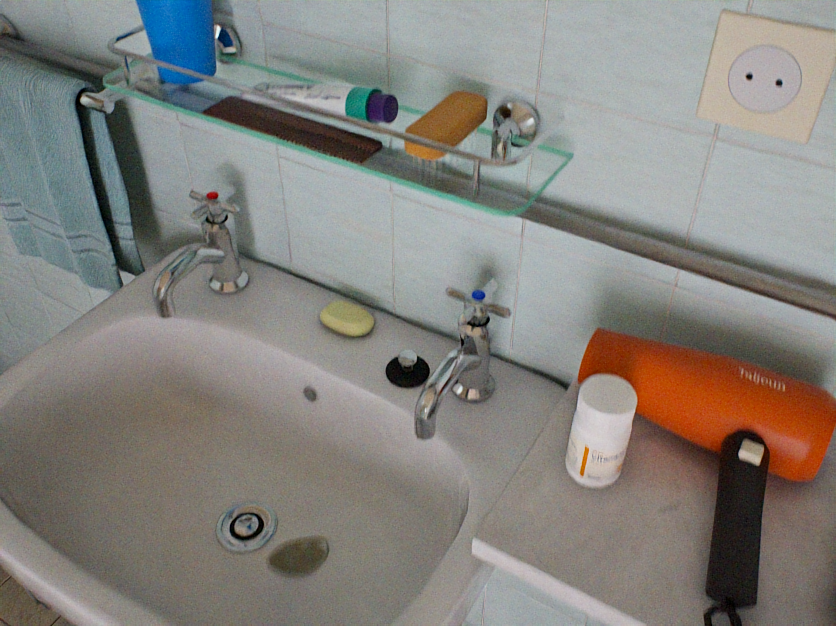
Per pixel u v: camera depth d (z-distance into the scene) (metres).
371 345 0.907
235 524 0.886
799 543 0.622
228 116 0.726
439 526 0.846
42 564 0.696
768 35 0.564
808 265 0.650
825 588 0.593
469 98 0.687
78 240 1.054
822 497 0.654
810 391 0.636
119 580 0.830
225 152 0.953
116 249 1.063
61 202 1.010
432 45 0.719
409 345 0.907
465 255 0.843
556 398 0.846
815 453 0.618
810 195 0.617
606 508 0.646
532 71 0.682
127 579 0.832
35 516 0.853
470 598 0.694
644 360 0.676
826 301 0.631
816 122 0.585
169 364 0.985
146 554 0.858
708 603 0.583
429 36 0.716
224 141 0.943
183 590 0.826
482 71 0.708
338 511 0.900
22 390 0.862
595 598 0.586
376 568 0.844
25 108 0.940
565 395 0.740
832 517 0.640
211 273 1.007
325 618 0.803
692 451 0.690
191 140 0.974
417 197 0.832
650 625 0.571
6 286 1.505
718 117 0.615
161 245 1.142
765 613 0.578
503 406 0.837
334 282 0.983
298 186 0.919
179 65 0.766
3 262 1.452
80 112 0.939
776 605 0.582
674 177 0.668
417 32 0.720
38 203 1.061
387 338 0.916
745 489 0.603
